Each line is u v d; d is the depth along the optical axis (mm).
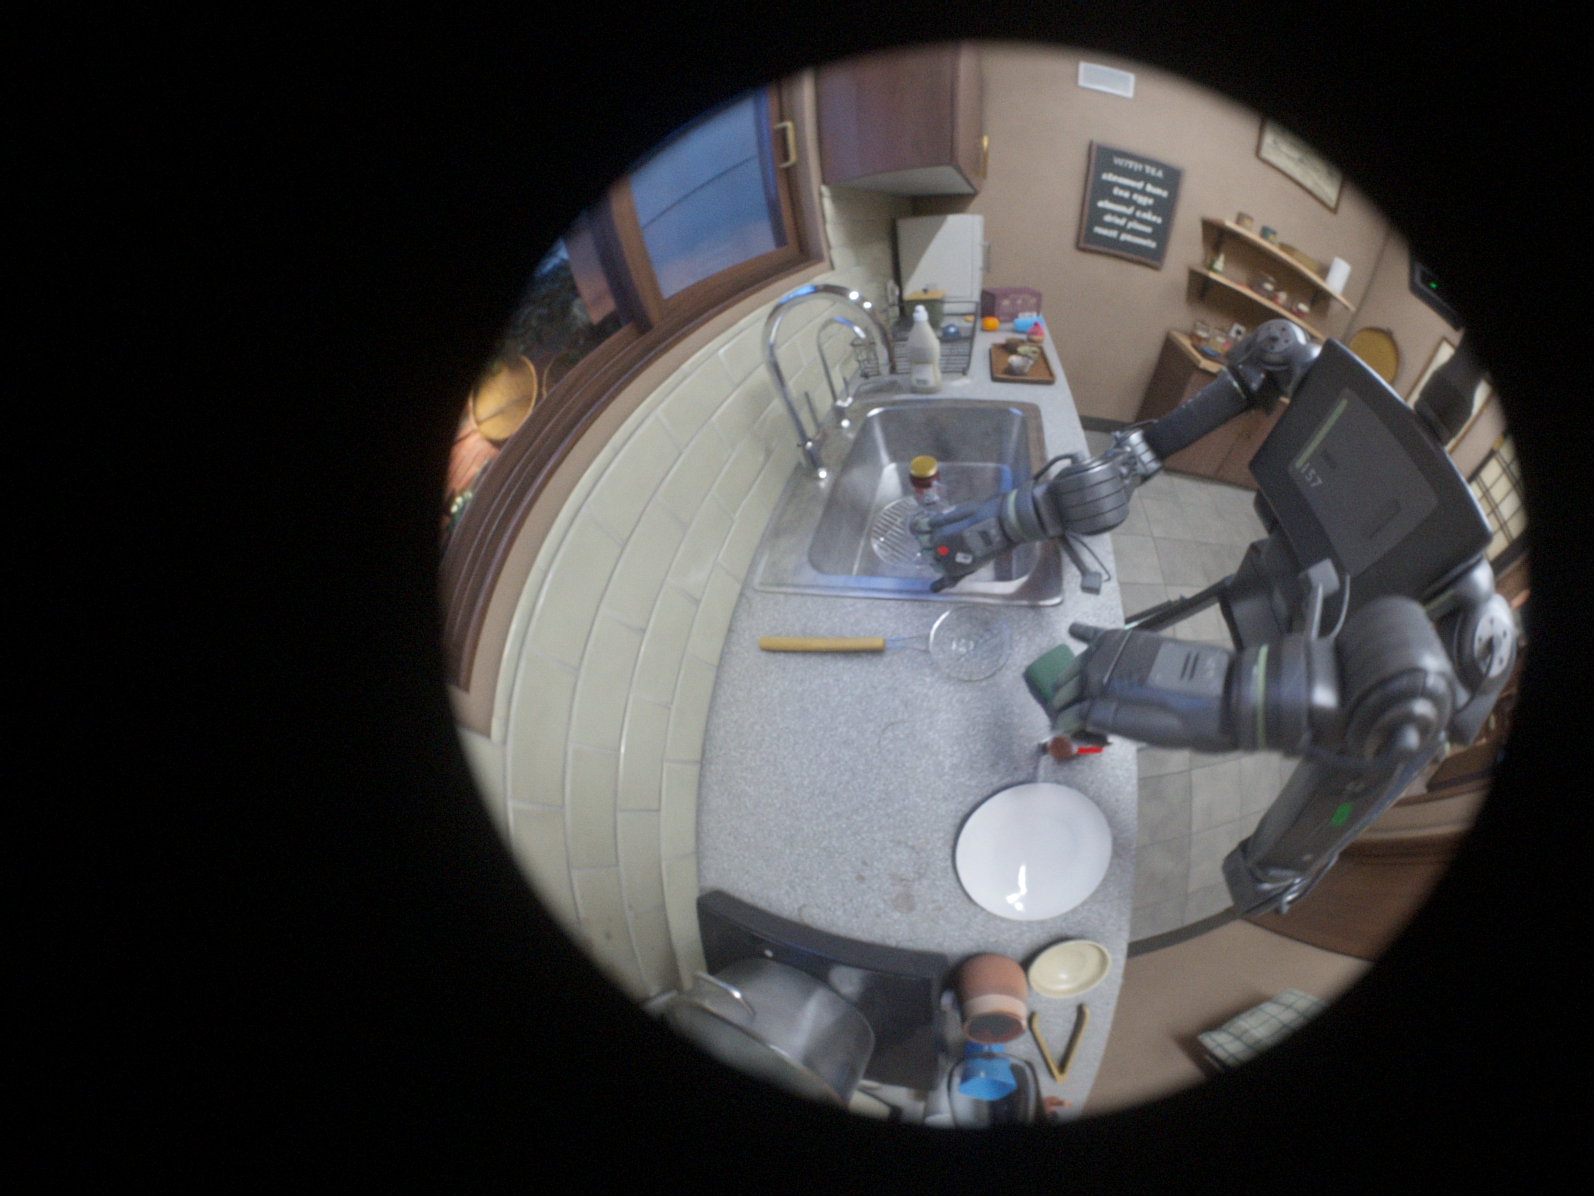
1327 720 82
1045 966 214
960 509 351
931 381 695
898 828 317
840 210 417
